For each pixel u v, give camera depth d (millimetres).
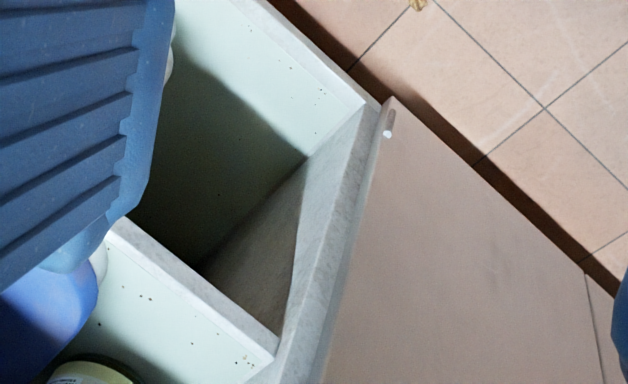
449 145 843
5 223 52
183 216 846
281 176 778
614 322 76
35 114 54
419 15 767
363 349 441
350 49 808
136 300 431
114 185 74
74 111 61
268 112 738
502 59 770
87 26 58
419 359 474
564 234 871
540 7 731
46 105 56
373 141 649
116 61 66
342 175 590
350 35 799
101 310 445
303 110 726
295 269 522
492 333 557
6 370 443
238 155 777
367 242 517
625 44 730
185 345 443
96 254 402
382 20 780
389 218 558
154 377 469
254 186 795
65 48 56
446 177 675
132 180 77
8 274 55
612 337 77
